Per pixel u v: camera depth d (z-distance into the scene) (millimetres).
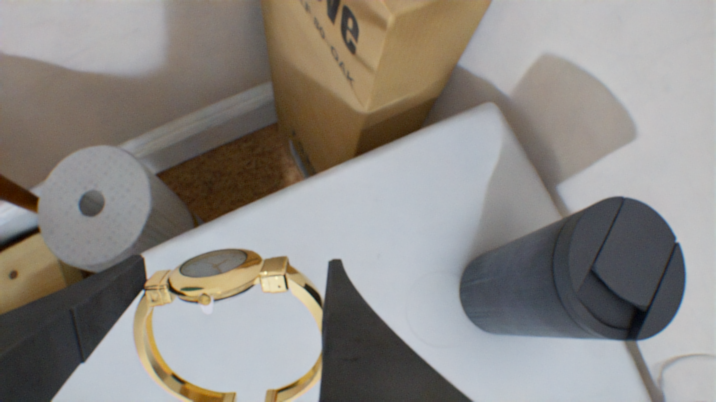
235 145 1150
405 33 336
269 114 1120
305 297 150
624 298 204
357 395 79
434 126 409
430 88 476
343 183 385
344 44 418
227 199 1115
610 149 343
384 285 367
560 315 223
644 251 211
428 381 84
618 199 216
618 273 207
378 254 373
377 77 388
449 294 370
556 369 362
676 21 239
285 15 561
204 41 779
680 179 287
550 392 357
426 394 80
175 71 817
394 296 366
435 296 369
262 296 357
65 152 866
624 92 305
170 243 362
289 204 377
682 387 357
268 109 1093
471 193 393
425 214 385
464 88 517
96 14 594
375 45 355
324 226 375
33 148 794
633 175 331
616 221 213
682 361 347
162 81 825
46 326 102
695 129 259
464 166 399
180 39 742
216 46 809
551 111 393
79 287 126
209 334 346
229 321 350
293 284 148
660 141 292
